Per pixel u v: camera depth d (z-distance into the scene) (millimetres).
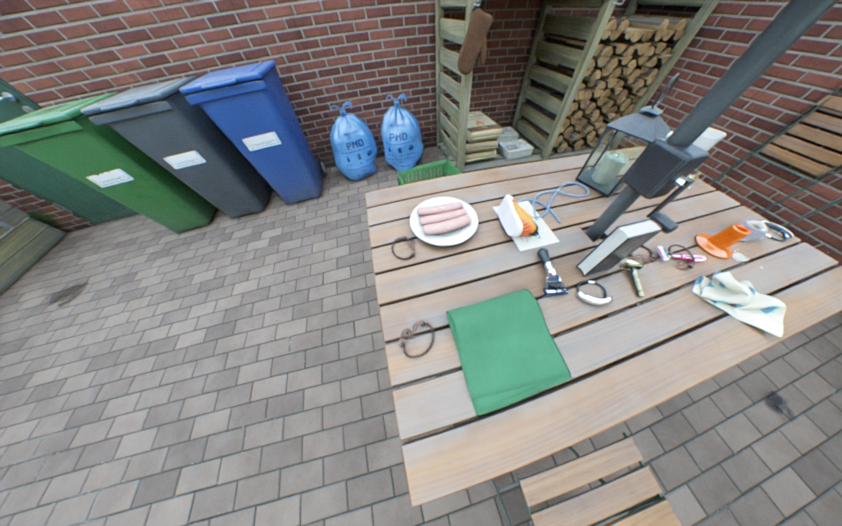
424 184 689
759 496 676
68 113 919
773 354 951
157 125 1069
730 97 253
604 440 812
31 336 1177
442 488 275
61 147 998
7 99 1074
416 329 406
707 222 551
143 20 1049
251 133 1265
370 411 921
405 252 527
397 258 518
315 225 1656
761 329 373
